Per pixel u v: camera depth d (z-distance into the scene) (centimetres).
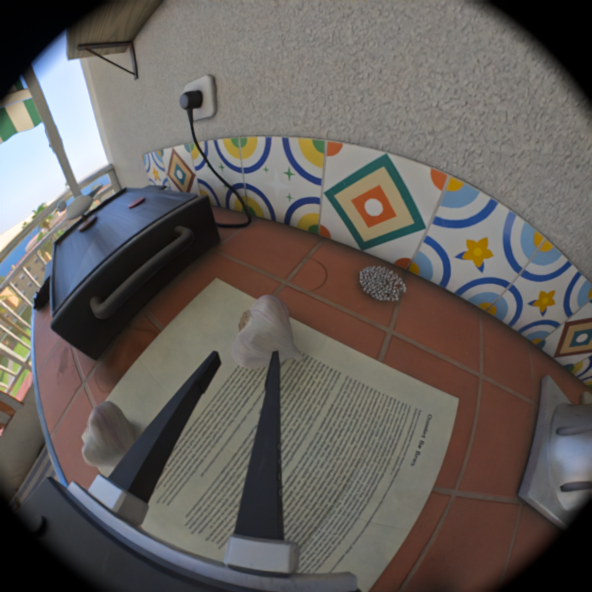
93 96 22.6
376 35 6.5
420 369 17.4
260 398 16.0
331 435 14.0
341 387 16.7
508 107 5.2
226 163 29.0
